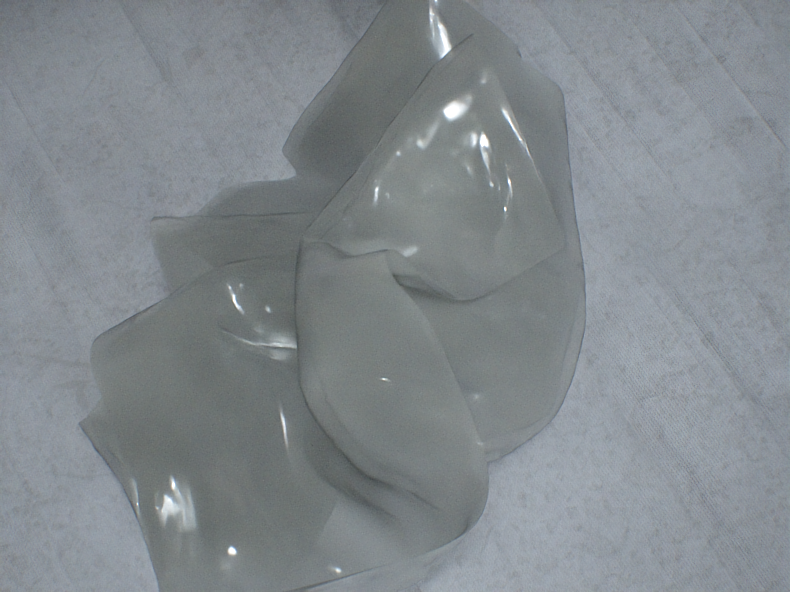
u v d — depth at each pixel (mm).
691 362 804
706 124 848
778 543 772
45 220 849
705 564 770
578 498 784
